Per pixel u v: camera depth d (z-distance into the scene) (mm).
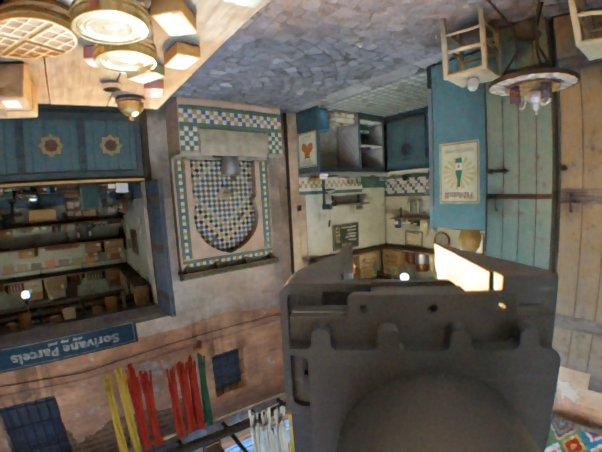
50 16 414
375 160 5004
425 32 2170
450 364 91
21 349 2966
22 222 4546
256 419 2473
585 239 1868
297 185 4548
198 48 651
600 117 1710
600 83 1672
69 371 3268
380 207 5637
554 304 107
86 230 5117
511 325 92
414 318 96
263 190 4435
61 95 848
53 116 2995
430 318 96
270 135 4022
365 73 2991
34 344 3041
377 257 5345
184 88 3128
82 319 3319
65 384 3245
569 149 1878
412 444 67
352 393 97
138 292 3971
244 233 4428
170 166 3740
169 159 3748
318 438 100
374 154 5005
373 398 92
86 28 392
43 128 2963
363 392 96
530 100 1689
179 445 3981
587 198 1832
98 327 3424
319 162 4146
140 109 956
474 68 1868
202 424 3429
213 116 3570
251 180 4432
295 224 4583
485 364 90
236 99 3627
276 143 4084
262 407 4837
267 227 4515
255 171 4343
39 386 3087
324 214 4882
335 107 4195
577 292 1930
